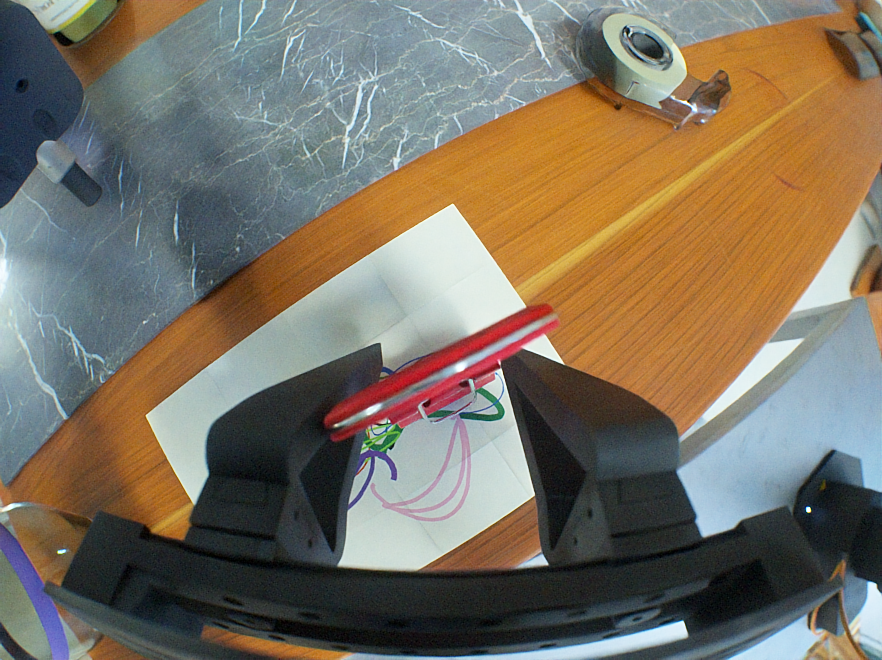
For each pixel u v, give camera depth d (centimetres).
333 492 10.2
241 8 18.4
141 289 16.0
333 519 9.8
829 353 34.4
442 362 7.1
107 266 16.0
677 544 5.7
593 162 18.1
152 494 15.1
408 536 15.6
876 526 22.7
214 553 5.7
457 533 15.7
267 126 17.3
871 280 110.4
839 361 34.4
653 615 6.1
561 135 18.2
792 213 18.7
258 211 16.7
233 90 17.5
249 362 16.2
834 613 25.8
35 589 7.4
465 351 7.1
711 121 19.1
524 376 11.7
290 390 9.4
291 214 16.8
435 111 17.7
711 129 19.0
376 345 13.9
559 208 17.7
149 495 15.1
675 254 17.7
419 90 17.8
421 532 15.7
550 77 18.4
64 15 14.2
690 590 5.5
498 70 18.2
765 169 19.0
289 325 16.4
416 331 16.7
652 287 17.5
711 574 5.1
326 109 17.5
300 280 16.7
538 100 18.4
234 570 5.5
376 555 15.4
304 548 7.4
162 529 14.9
